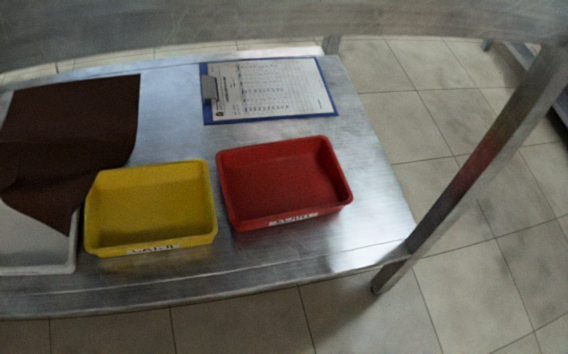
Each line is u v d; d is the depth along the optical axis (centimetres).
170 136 88.4
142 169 76.7
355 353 91.6
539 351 94.0
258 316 94.6
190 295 68.3
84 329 85.8
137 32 25.0
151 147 86.0
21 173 77.2
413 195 121.5
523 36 33.6
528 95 43.5
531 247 115.0
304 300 98.4
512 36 33.4
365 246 78.3
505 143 49.2
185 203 78.5
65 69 136.9
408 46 169.0
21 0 15.7
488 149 52.8
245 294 97.5
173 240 68.8
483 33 32.4
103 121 88.4
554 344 95.3
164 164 77.9
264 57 108.3
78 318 87.1
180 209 77.6
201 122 91.9
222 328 91.7
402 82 153.1
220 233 76.2
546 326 98.8
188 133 89.5
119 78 97.2
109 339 85.6
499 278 107.4
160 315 91.3
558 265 111.9
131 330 88.0
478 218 119.3
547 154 141.8
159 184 80.2
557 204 127.2
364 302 99.7
